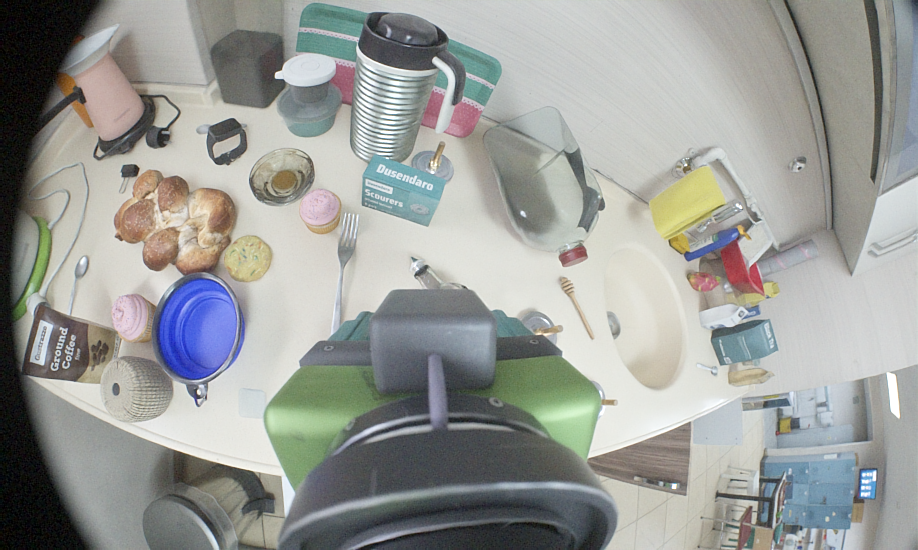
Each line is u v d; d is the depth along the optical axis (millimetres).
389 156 386
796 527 1876
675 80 387
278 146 314
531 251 502
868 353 485
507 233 488
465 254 430
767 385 893
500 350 94
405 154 406
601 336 523
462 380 63
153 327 137
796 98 317
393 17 210
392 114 305
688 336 727
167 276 183
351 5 260
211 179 242
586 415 66
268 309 258
